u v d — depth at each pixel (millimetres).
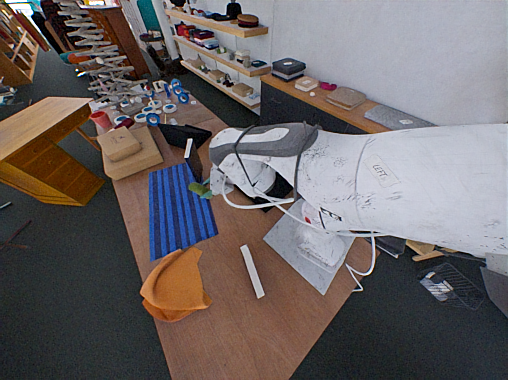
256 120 2917
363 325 1197
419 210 117
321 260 642
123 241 1592
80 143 2545
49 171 1520
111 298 1309
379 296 1305
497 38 906
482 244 105
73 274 1417
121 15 3316
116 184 912
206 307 554
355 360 1088
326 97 1478
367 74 1448
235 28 1909
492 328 1182
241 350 503
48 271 1433
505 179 90
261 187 360
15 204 1863
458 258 1475
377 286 1347
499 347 1121
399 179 124
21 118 1575
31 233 1649
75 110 1664
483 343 1134
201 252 681
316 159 178
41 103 1762
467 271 1410
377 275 1396
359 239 712
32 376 1055
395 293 1316
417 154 120
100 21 3201
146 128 1119
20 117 1586
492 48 932
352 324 1201
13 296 1322
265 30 1971
